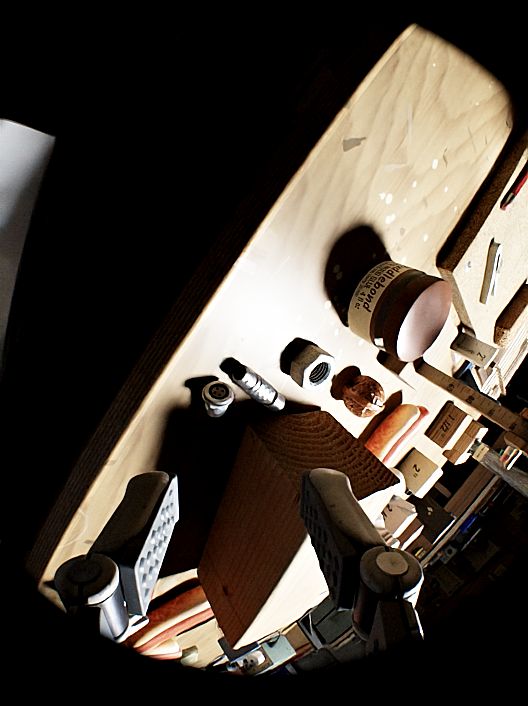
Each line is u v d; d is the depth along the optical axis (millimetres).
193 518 247
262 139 633
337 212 184
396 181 199
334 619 1610
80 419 765
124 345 747
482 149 238
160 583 270
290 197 162
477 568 1675
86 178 718
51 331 832
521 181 257
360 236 204
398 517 457
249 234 162
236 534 225
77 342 800
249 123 606
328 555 61
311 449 214
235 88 800
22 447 921
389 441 334
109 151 717
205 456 219
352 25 680
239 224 174
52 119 616
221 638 364
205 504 246
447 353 384
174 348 169
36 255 623
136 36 613
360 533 61
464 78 190
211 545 259
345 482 82
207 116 800
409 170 201
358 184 183
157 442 189
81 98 627
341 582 55
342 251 201
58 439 651
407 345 201
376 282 205
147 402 172
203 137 822
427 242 250
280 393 233
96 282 845
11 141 178
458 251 264
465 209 261
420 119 186
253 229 162
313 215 176
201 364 180
